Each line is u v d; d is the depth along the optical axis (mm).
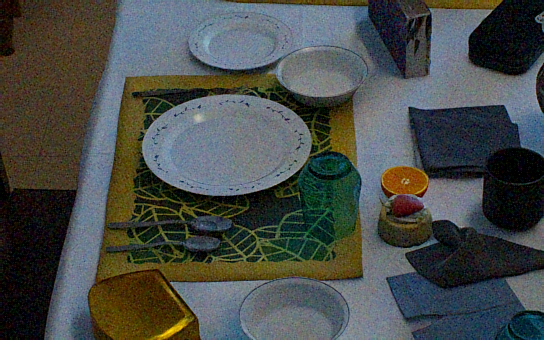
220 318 2249
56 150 3847
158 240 2383
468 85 2680
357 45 2786
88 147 2586
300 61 2700
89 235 2401
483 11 2860
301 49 2702
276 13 2875
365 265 2328
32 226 2901
